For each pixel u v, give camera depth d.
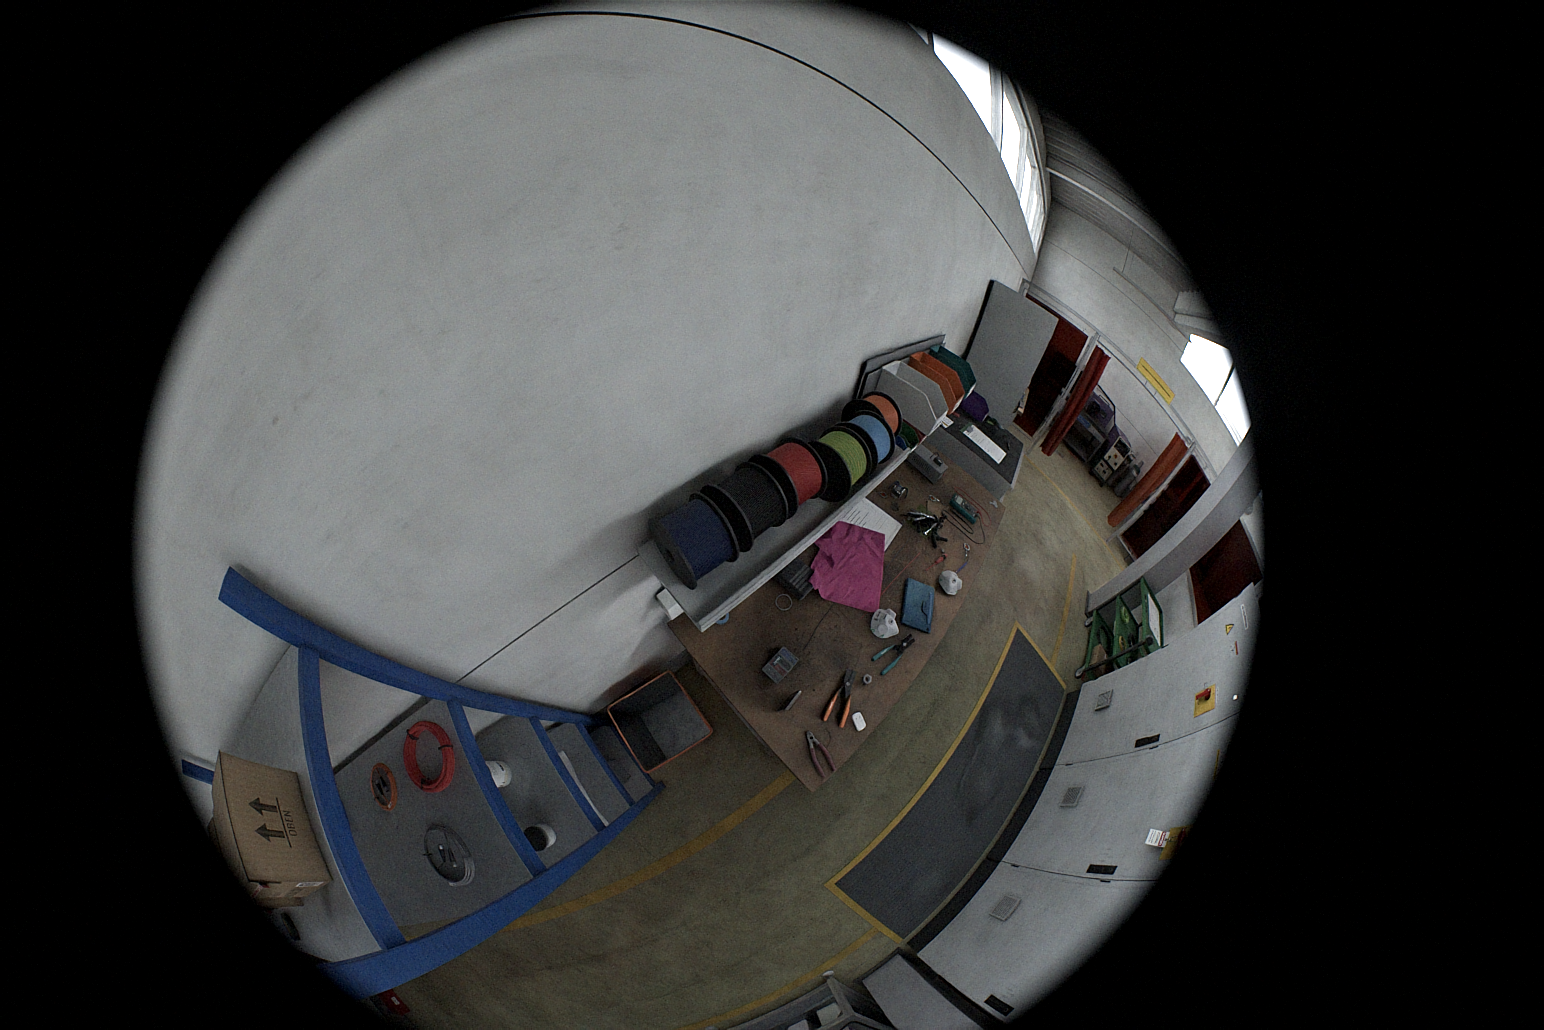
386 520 0.298
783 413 0.736
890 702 0.872
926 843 1.070
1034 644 1.599
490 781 0.454
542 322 0.289
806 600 1.094
